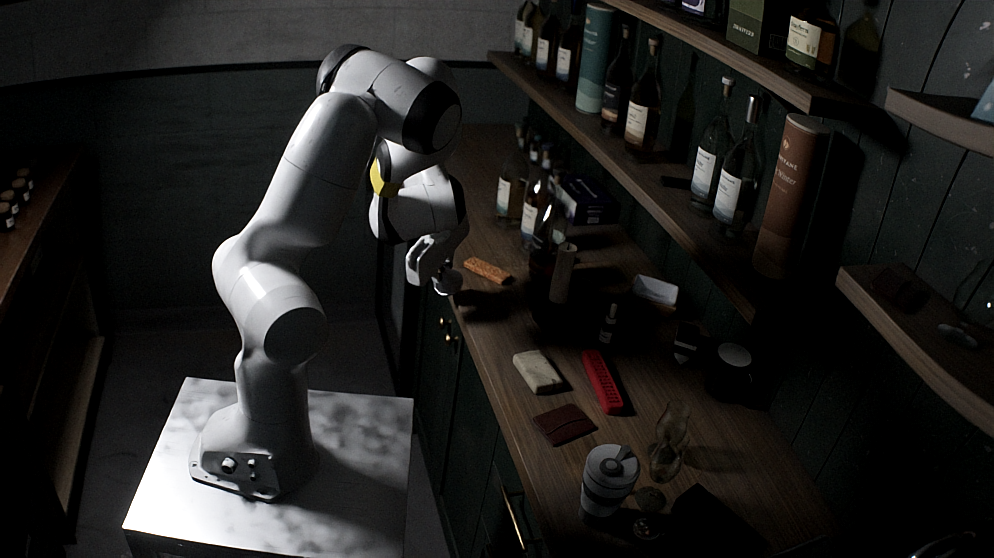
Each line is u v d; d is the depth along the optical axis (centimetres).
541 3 238.4
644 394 133.6
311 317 89.7
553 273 149.8
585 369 140.1
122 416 253.5
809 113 85.3
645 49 170.5
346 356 290.8
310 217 90.1
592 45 174.0
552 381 133.9
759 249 110.7
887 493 87.0
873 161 91.5
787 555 94.6
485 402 157.2
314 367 284.0
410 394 246.0
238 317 94.0
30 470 179.9
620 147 163.6
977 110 58.2
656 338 149.8
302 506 108.8
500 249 181.6
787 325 121.0
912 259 83.6
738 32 107.6
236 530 103.7
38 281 233.3
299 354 90.1
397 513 108.2
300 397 105.2
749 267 115.2
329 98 88.0
